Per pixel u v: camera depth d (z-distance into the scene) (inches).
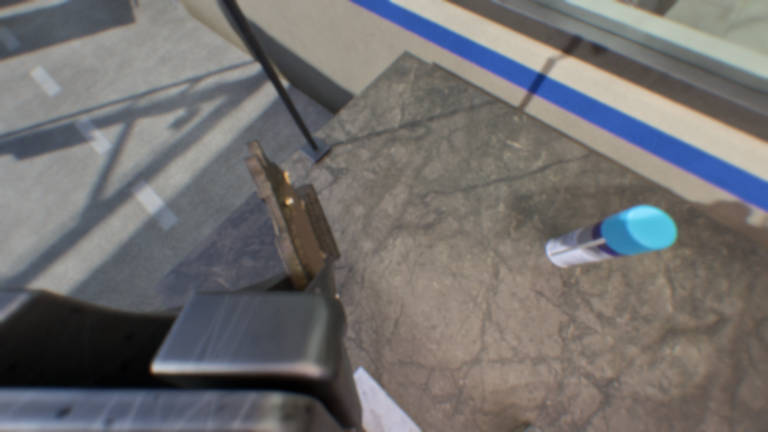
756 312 17.98
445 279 20.40
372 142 25.23
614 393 17.11
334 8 35.78
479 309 19.47
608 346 18.02
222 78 74.21
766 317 17.83
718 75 18.28
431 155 24.22
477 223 21.69
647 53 19.42
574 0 23.34
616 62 20.25
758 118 17.42
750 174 19.19
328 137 25.85
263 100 70.15
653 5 62.86
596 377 17.48
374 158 24.61
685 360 17.39
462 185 22.95
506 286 19.86
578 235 16.95
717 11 67.65
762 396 16.44
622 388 17.17
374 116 26.26
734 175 19.89
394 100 26.73
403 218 22.37
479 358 18.41
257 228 23.17
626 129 22.54
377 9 30.86
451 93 26.43
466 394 17.76
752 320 17.84
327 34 41.59
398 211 22.62
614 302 18.90
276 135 65.85
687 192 23.14
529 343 18.47
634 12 22.28
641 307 18.65
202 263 22.49
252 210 23.82
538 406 17.21
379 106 26.63
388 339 19.30
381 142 25.15
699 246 19.69
